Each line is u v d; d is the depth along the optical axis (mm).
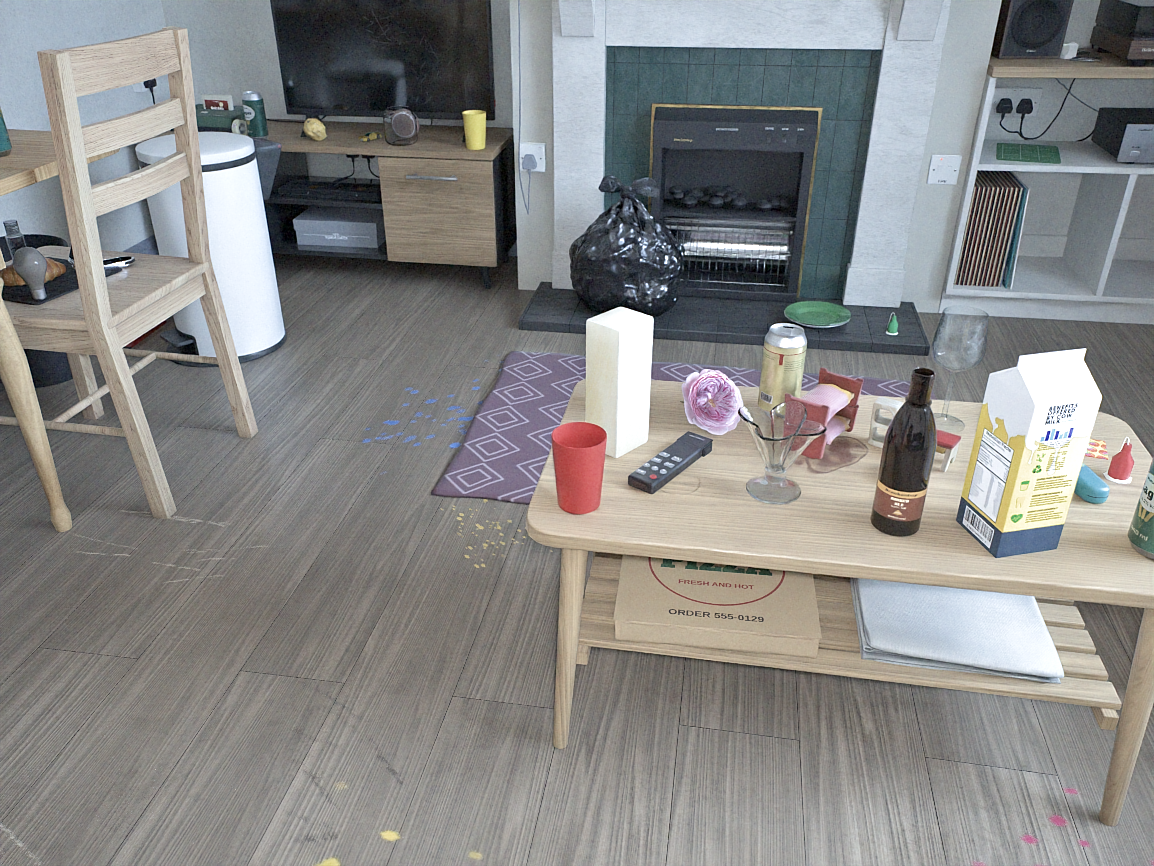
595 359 1412
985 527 1250
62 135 1715
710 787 1465
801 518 1317
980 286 3076
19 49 2811
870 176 2922
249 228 2701
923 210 2997
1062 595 1198
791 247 3110
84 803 1448
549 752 1525
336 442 2401
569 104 2971
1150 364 2787
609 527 1299
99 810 1436
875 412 1465
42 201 2942
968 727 1572
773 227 3178
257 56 3486
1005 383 1178
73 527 2080
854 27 2747
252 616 1818
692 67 2897
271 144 2764
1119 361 2806
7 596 1876
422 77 3204
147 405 2580
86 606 1847
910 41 2732
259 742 1547
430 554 1987
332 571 1938
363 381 2707
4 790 1471
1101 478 1408
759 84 2888
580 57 2900
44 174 1832
